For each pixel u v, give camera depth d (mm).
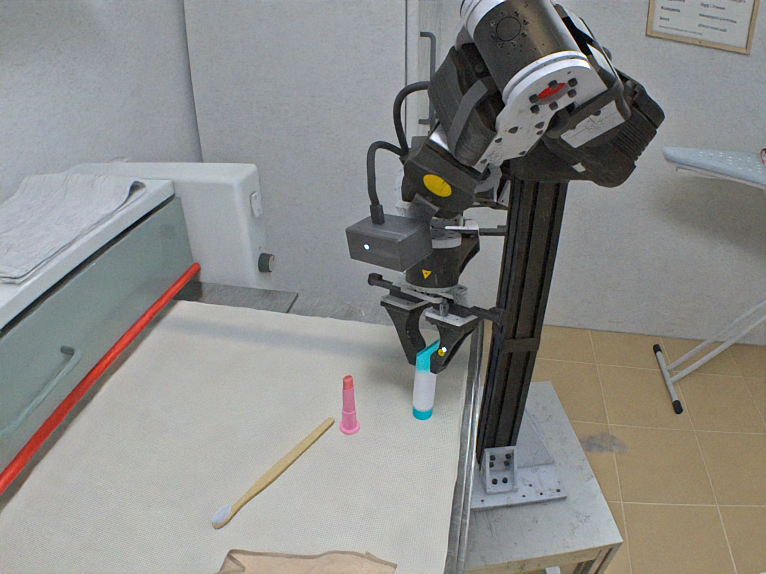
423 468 532
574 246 1947
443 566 432
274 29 1152
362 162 1298
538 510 869
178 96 1247
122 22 969
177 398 620
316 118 1258
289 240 1467
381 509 489
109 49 950
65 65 835
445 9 1585
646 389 1794
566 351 2005
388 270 1454
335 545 452
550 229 683
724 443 1532
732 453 1490
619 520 1324
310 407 612
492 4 279
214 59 1218
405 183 492
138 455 536
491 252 2037
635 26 1474
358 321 769
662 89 1561
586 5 1477
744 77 1457
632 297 2008
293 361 684
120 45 982
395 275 1459
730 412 1656
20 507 456
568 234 1927
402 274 550
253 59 1202
